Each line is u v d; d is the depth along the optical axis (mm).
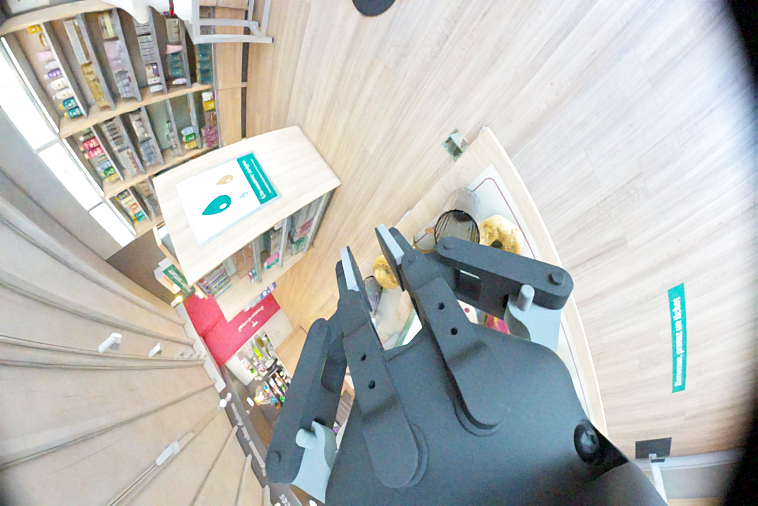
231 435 2594
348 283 94
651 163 246
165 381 1816
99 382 725
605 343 557
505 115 629
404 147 1046
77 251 927
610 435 573
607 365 561
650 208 285
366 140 1192
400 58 808
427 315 56
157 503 635
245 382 4867
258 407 4665
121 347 1222
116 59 605
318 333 77
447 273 79
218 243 848
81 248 1006
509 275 54
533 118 551
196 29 731
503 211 240
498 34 493
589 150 428
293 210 1182
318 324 80
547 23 354
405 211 1244
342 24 880
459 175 267
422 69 773
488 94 638
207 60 1233
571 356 218
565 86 409
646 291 348
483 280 64
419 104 872
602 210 454
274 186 1171
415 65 783
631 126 272
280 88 1477
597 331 586
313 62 1140
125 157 1096
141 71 904
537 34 397
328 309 2906
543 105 501
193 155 1888
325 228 1966
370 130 1138
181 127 1654
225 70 1435
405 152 1057
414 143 995
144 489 612
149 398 1306
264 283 1815
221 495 1387
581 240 563
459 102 741
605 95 311
